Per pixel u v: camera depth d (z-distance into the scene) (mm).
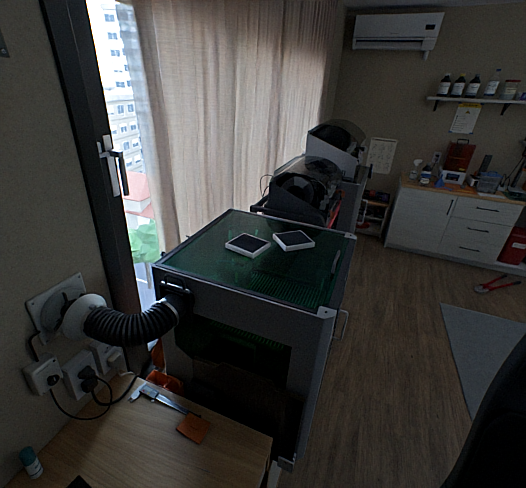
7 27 548
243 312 774
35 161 633
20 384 717
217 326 958
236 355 872
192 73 884
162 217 1002
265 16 1234
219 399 943
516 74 2972
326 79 2509
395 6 3001
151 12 696
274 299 735
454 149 3313
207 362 908
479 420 745
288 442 898
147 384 991
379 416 1747
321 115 2638
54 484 749
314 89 2220
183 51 845
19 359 700
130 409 915
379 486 1447
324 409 1765
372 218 3772
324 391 1869
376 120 3571
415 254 3502
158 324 707
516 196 3012
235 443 846
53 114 646
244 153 1405
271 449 947
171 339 945
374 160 3763
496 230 3066
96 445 825
